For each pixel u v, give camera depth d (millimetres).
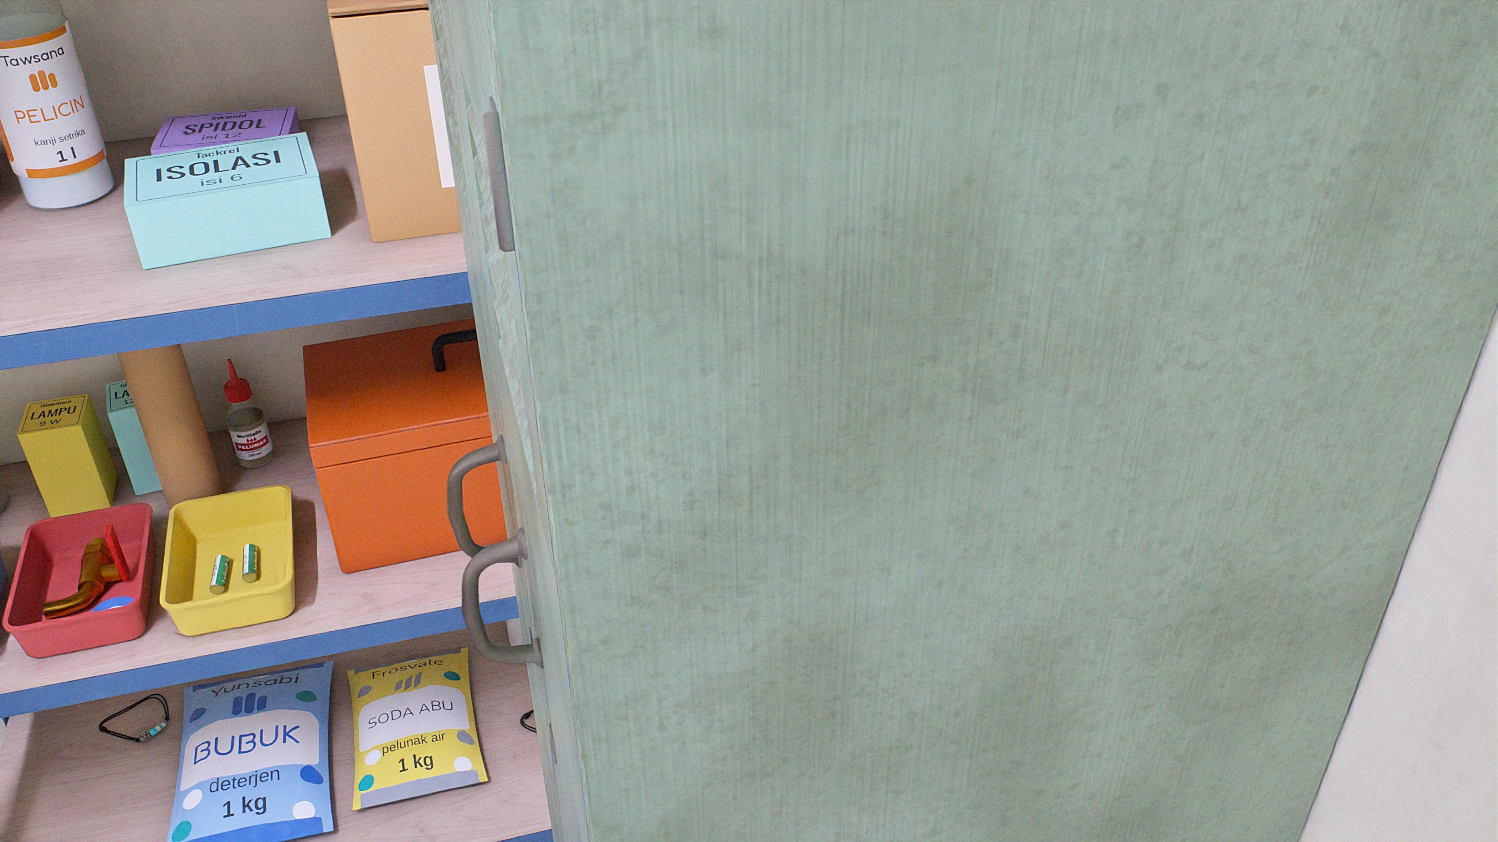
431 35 1047
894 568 577
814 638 587
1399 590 695
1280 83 490
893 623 597
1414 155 529
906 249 485
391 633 1305
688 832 640
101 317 1042
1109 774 715
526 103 413
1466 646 653
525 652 850
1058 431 558
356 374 1345
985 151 471
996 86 457
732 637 572
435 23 883
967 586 597
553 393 476
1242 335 558
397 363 1362
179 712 1684
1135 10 456
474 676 1734
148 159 1143
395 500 1304
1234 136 498
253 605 1255
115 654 1242
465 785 1565
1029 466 565
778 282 477
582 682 562
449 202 1130
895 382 518
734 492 527
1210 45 472
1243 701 712
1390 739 721
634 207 444
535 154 423
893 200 471
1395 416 615
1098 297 523
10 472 1493
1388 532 664
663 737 596
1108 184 494
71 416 1383
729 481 523
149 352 1286
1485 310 592
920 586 588
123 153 1312
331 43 1357
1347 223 539
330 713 1681
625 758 597
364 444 1257
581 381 477
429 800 1561
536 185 429
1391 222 546
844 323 495
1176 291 533
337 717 1675
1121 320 534
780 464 525
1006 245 496
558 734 800
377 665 1734
